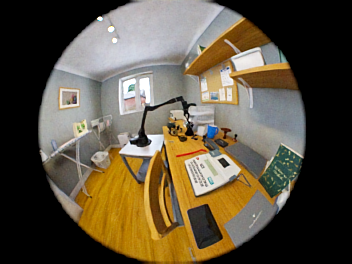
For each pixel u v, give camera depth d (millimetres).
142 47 582
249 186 90
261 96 151
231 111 503
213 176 179
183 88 1658
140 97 1729
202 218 69
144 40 409
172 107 1795
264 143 172
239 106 393
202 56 366
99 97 1159
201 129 640
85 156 608
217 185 141
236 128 470
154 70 1375
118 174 882
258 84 122
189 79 1213
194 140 570
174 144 537
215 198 128
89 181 401
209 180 169
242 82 217
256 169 122
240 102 370
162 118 1840
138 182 781
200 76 817
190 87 1270
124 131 1743
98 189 392
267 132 149
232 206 66
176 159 375
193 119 716
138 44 466
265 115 155
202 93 914
